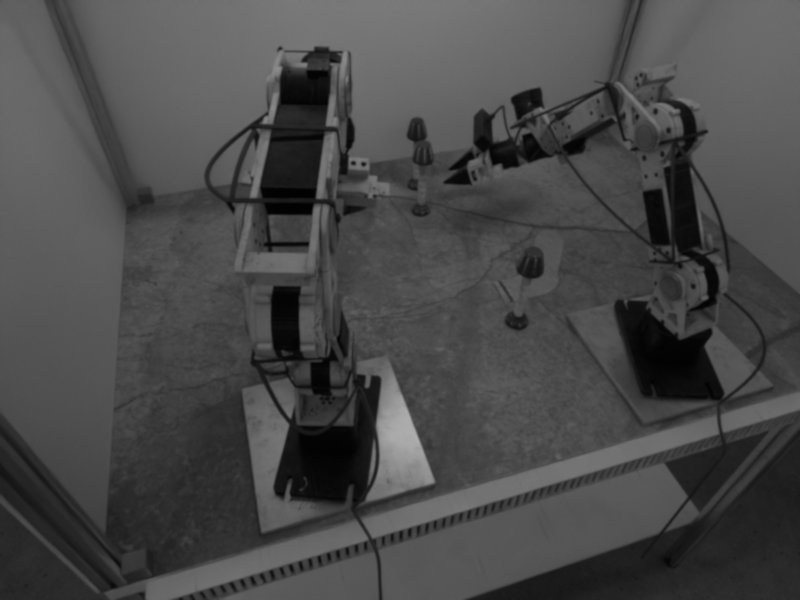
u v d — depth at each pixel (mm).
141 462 811
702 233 855
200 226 1214
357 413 771
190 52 1113
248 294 491
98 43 1056
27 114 773
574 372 934
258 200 471
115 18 1037
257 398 879
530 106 1086
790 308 1046
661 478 1535
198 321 1012
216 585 695
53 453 633
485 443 837
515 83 1375
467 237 1193
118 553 683
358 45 1201
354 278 1097
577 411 878
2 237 619
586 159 1426
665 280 857
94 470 744
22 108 759
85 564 631
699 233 855
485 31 1263
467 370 935
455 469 806
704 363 923
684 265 828
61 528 581
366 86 1268
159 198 1289
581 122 935
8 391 561
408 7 1178
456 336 990
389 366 927
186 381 915
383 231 1206
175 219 1232
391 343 977
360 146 1366
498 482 795
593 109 900
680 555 1521
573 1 1276
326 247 470
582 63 1392
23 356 610
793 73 997
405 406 870
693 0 1171
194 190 1314
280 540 732
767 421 882
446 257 1145
